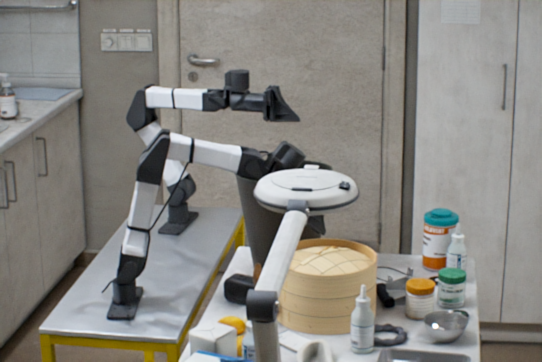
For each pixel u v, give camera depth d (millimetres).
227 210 3492
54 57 4908
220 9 4730
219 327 2459
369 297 2642
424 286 2673
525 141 4050
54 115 4577
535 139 4042
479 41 3967
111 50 4857
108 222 5118
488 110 4038
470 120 4060
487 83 4009
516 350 4282
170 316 2704
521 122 4031
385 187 4842
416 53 4659
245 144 4896
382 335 2608
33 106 4601
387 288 2866
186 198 3298
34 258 4471
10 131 4194
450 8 3947
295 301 2613
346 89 4750
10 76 4969
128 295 2737
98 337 2613
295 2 4671
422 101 4068
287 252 1810
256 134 4874
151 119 3308
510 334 4342
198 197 5006
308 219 2719
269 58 4762
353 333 2506
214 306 2781
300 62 4746
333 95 4767
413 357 2463
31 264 4439
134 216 2683
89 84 4930
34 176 4439
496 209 4146
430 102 4064
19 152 4262
